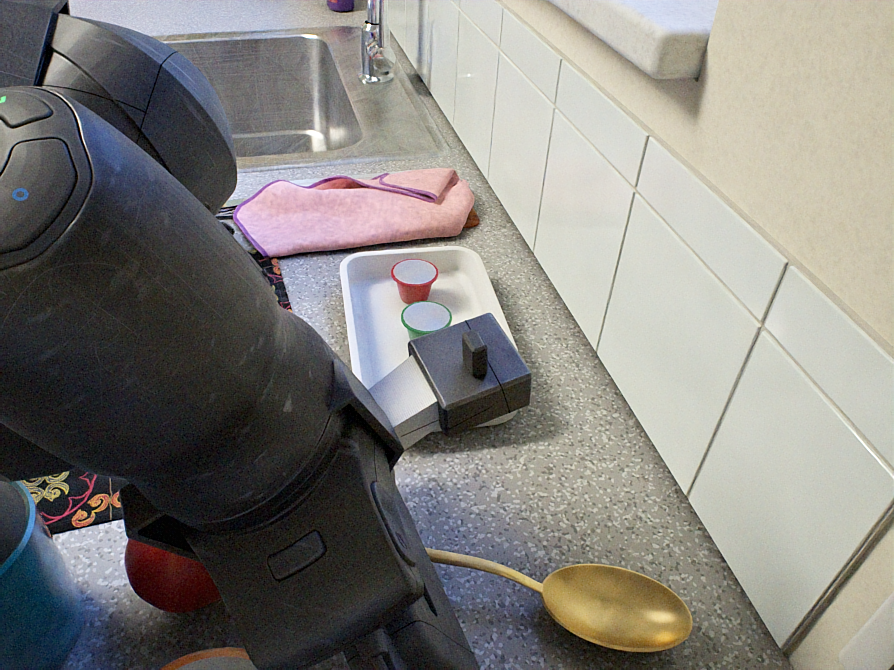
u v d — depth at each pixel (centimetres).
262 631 23.7
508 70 68.1
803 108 32.4
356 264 62.3
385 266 63.2
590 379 55.4
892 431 29.0
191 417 19.6
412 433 30.2
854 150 29.8
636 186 47.7
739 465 40.0
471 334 28.7
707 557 43.3
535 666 37.6
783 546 37.0
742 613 40.4
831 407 32.4
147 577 35.5
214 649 28.2
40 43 25.7
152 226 17.5
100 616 38.5
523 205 69.1
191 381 19.1
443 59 90.4
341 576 23.7
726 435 41.0
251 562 24.5
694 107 40.7
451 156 84.9
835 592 34.3
